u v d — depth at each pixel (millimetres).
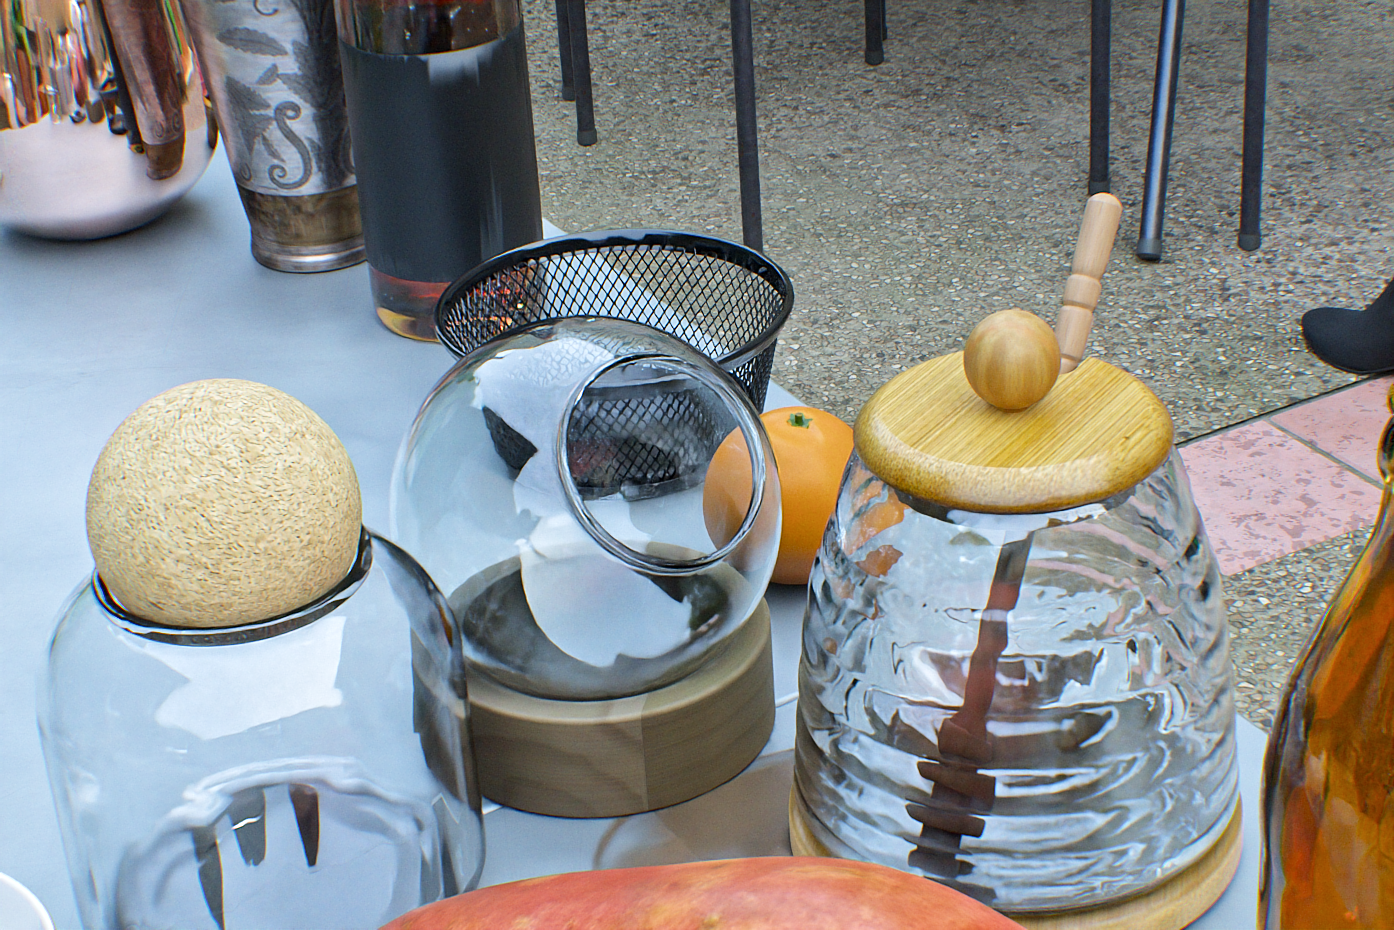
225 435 611
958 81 3600
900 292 3056
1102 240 657
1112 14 3783
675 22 3858
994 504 606
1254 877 670
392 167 923
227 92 975
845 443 781
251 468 609
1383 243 3093
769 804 707
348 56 915
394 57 902
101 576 627
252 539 607
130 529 610
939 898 530
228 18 954
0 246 1049
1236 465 2676
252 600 614
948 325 2978
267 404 621
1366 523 2571
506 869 690
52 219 1018
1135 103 3498
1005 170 3336
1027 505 606
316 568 619
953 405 636
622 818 705
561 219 3286
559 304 975
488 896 585
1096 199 659
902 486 616
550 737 695
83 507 866
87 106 996
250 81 967
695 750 704
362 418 908
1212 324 2943
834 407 2829
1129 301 3003
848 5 3877
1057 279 3062
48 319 989
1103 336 2933
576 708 696
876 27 3640
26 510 867
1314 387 2805
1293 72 3558
